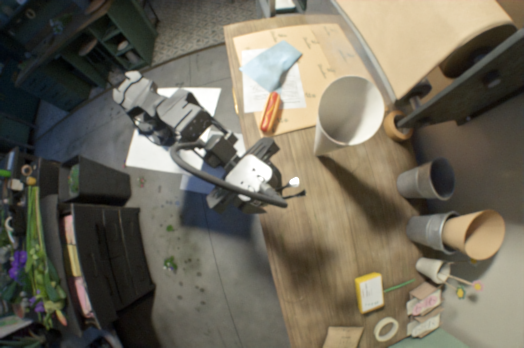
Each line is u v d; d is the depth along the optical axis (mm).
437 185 435
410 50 207
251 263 1357
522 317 147
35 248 491
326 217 527
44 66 841
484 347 224
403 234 515
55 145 1546
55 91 1168
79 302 567
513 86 148
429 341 387
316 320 477
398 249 508
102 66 1532
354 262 505
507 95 185
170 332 1241
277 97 557
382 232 518
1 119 925
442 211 492
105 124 1560
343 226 523
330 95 330
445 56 152
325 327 472
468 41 112
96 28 933
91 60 1204
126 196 1368
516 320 160
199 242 1381
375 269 500
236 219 1409
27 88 864
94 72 1405
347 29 648
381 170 548
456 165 408
